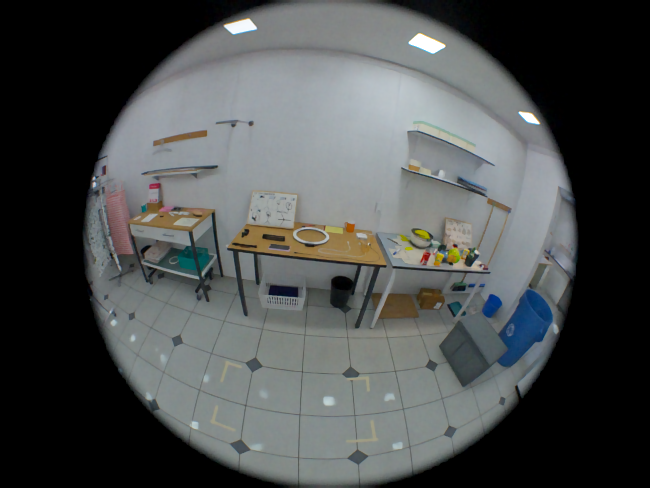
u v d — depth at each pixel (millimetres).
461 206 1879
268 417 950
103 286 1234
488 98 1049
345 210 1901
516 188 1726
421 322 1997
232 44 827
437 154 1626
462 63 714
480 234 2048
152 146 1403
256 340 1567
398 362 1528
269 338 1619
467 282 2417
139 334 1095
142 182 1589
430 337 1798
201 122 1398
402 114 1460
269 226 1745
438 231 2021
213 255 2052
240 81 1247
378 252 1630
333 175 1741
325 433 899
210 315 1672
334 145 1612
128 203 1683
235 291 2055
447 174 1718
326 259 1440
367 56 1175
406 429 904
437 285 2398
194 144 1498
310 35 866
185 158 1554
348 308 2116
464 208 1889
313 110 1454
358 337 1775
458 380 1268
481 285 2398
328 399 1176
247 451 621
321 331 1794
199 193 1750
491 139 1475
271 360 1420
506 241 2079
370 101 1413
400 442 795
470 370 1179
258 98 1361
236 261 1475
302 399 1148
